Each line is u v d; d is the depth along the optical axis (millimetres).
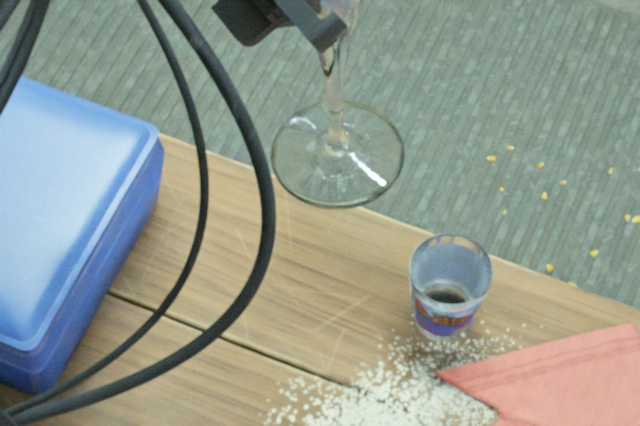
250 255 1026
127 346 743
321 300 1011
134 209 980
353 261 1026
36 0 751
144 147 973
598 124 2174
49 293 917
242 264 1023
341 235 1035
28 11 752
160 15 2255
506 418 965
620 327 1003
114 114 983
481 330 1002
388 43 2238
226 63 2212
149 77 2198
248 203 1046
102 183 954
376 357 991
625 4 2288
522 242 2079
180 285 728
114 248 972
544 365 988
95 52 2218
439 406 975
